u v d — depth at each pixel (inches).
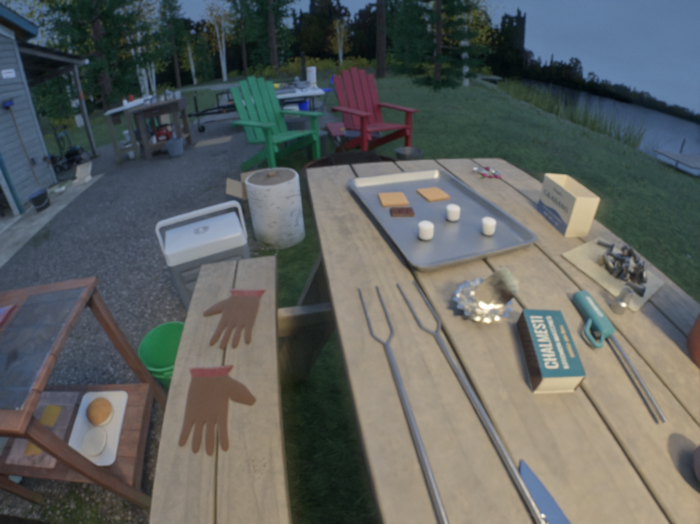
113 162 177.83
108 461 24.85
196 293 38.18
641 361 12.69
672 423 9.26
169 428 22.68
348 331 16.87
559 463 9.49
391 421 12.35
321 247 23.91
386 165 38.83
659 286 17.31
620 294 15.68
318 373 47.95
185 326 33.32
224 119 248.38
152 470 32.29
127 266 73.55
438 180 34.14
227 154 154.95
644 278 17.25
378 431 11.99
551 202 25.57
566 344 13.21
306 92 128.97
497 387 13.22
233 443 22.18
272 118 121.70
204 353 30.18
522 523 7.85
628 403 10.89
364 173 36.55
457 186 31.78
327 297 38.39
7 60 95.05
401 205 28.98
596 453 9.37
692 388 10.35
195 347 30.80
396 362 15.01
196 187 117.71
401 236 24.48
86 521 24.04
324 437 38.76
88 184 142.84
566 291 18.28
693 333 12.24
